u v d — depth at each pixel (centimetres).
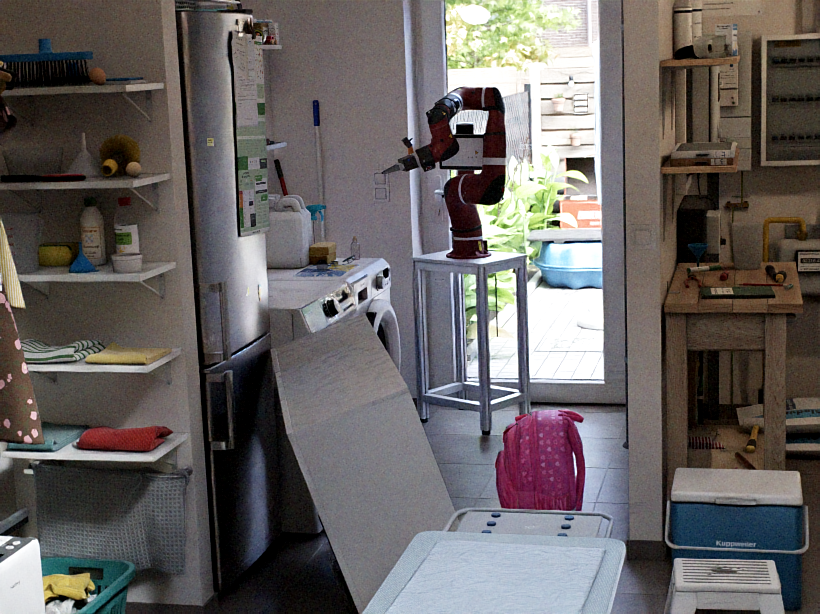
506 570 238.3
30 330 436.2
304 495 514.4
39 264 420.1
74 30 415.2
